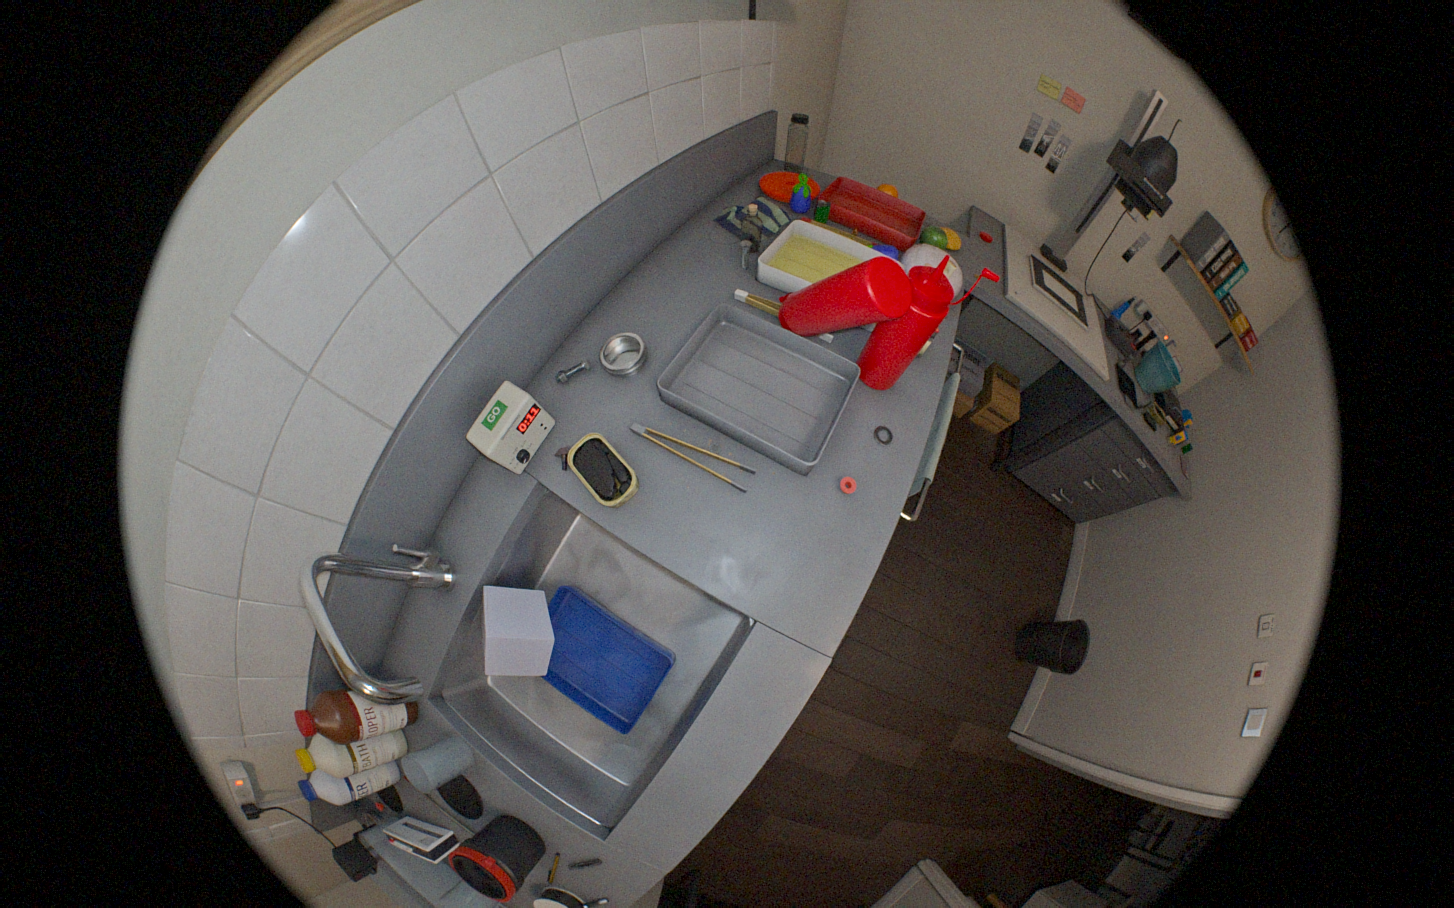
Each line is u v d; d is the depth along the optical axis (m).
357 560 0.246
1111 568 0.936
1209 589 0.335
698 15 0.244
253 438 0.118
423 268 0.255
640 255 0.585
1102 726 0.544
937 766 0.990
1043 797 0.803
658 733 0.505
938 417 0.578
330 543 0.251
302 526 0.203
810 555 0.434
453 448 0.418
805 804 0.973
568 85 0.233
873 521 0.447
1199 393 0.546
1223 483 0.372
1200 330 0.423
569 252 0.434
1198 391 0.553
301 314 0.137
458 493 0.458
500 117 0.203
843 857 0.850
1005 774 0.918
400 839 0.164
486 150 0.224
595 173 0.385
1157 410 0.616
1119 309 0.722
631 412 0.496
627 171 0.433
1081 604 1.036
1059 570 1.241
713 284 0.575
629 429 0.488
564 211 0.390
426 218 0.220
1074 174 0.501
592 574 0.595
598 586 0.589
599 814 0.351
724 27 0.293
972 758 0.982
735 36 0.328
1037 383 1.331
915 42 0.429
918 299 0.329
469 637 0.431
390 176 0.147
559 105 0.249
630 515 0.450
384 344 0.256
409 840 0.173
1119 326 0.677
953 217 1.011
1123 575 0.842
